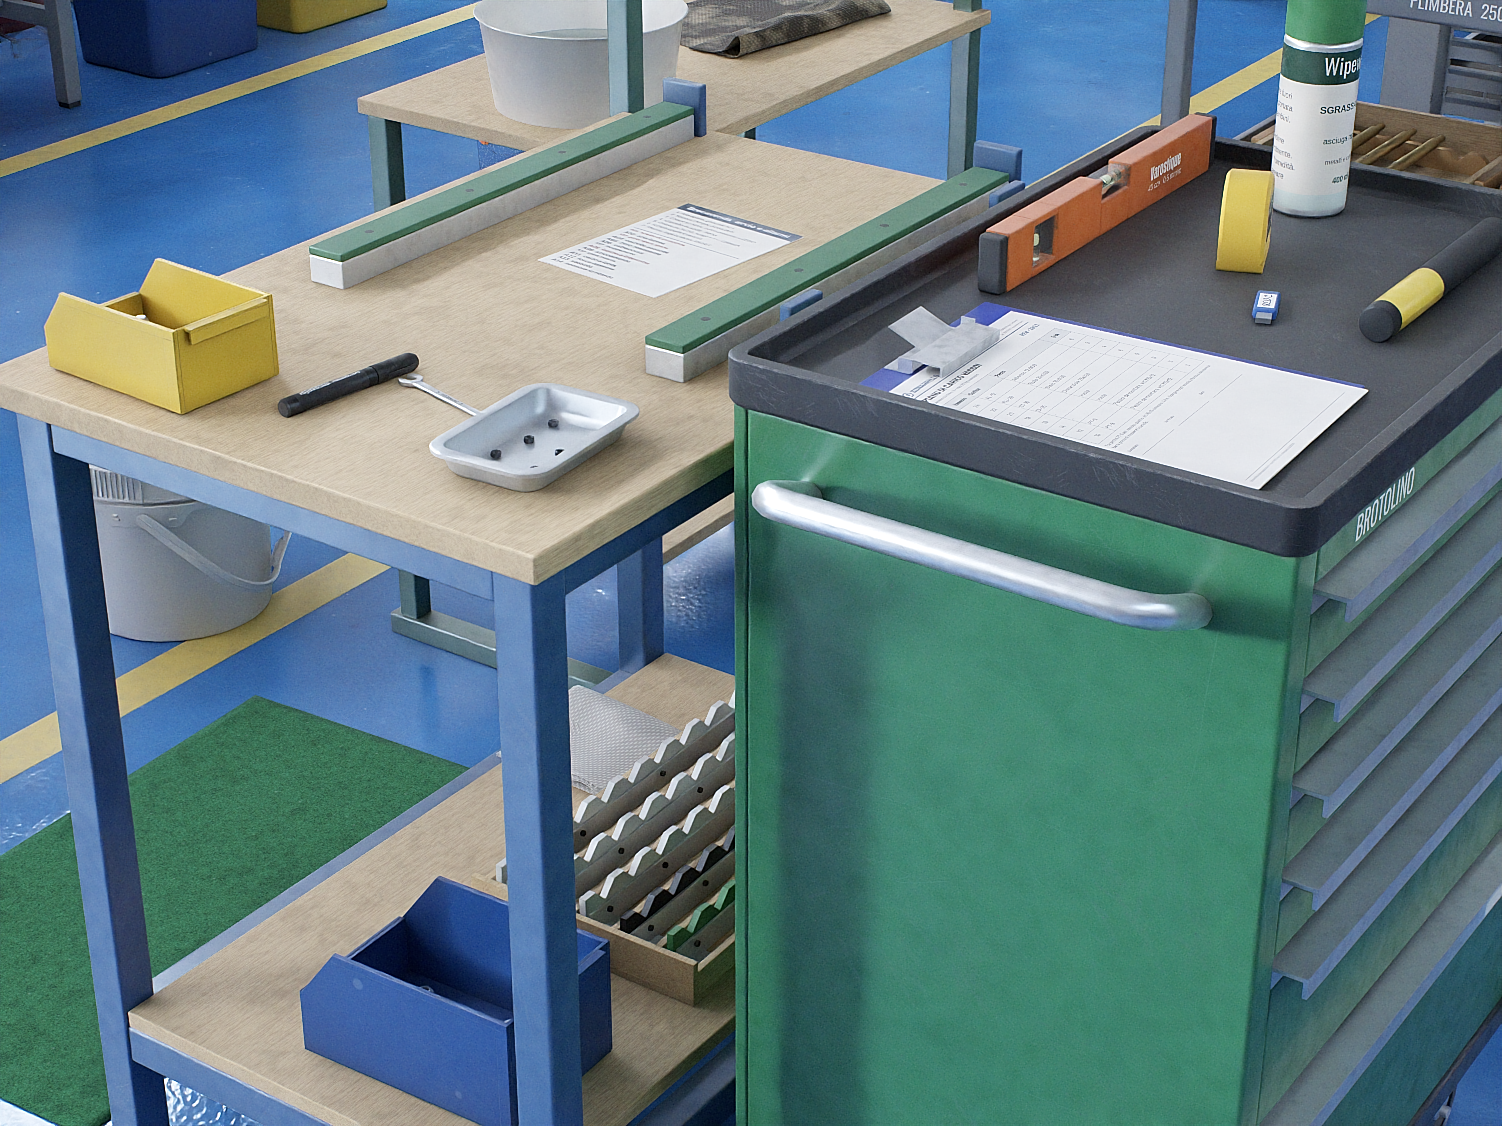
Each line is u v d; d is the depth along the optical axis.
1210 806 1.889
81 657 2.337
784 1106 2.266
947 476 1.912
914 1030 2.143
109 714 2.385
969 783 2.010
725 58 3.463
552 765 2.055
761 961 2.215
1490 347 1.997
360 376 2.192
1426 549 1.910
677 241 2.521
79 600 2.317
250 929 2.658
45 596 2.327
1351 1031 2.149
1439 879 2.276
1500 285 2.174
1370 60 6.110
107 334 2.171
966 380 1.986
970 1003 2.096
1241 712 1.843
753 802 2.150
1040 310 2.124
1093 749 1.930
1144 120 5.707
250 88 5.904
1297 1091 2.080
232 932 2.653
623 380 2.221
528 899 2.107
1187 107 3.646
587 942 2.402
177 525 3.504
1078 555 1.872
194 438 2.114
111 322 2.161
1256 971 1.924
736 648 2.097
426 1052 2.354
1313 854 1.951
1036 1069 2.082
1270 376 1.993
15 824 3.203
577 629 3.646
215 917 3.023
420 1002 2.331
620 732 2.926
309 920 2.639
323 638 3.622
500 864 2.630
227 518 3.561
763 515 1.921
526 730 2.034
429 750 3.357
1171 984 1.971
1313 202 2.310
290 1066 2.432
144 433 2.131
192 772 3.305
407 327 2.326
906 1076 2.168
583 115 3.185
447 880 2.479
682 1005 2.514
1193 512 1.794
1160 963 1.969
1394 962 2.234
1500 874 2.353
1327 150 2.289
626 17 3.014
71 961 2.947
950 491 1.916
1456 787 2.184
